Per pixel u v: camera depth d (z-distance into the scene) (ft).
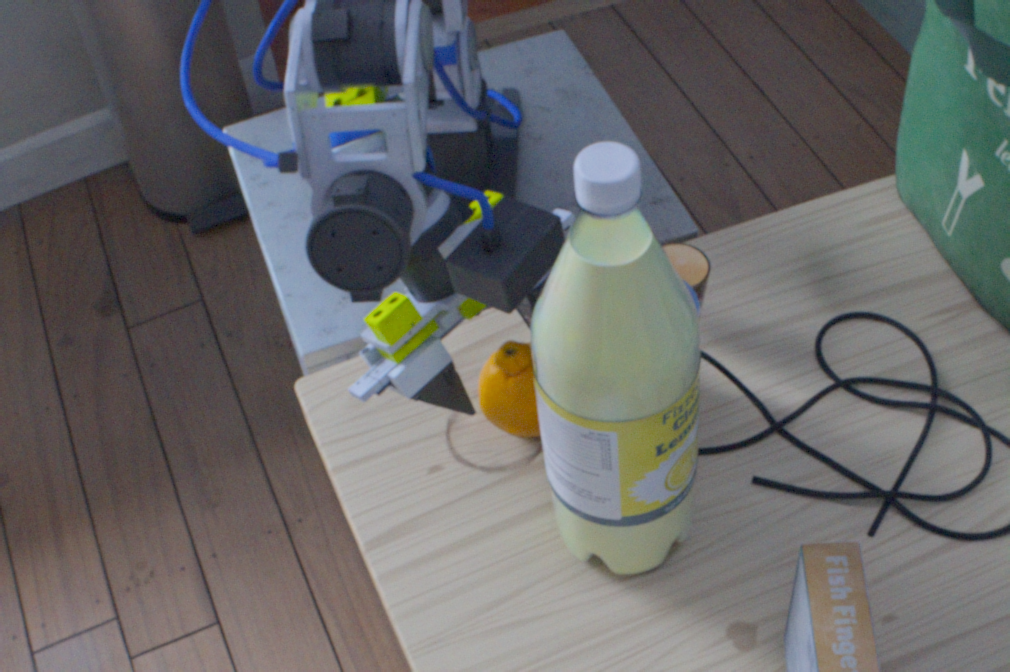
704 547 2.982
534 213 2.620
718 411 3.183
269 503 5.987
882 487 3.074
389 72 2.396
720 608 2.901
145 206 7.009
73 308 6.634
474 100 3.347
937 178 3.313
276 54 7.758
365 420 3.159
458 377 2.920
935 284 3.417
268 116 3.777
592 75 3.869
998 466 3.112
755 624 2.881
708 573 2.947
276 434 6.193
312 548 5.862
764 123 7.396
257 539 5.884
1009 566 2.967
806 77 7.632
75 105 6.812
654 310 2.259
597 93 3.823
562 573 2.942
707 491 3.061
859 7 8.039
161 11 5.742
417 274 2.730
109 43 5.830
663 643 2.854
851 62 7.723
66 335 6.534
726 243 3.481
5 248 6.889
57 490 6.019
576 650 2.843
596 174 2.045
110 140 7.078
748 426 3.161
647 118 7.404
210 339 6.508
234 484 6.041
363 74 2.395
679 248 3.201
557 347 2.314
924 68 3.150
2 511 5.955
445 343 3.288
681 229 3.519
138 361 6.435
